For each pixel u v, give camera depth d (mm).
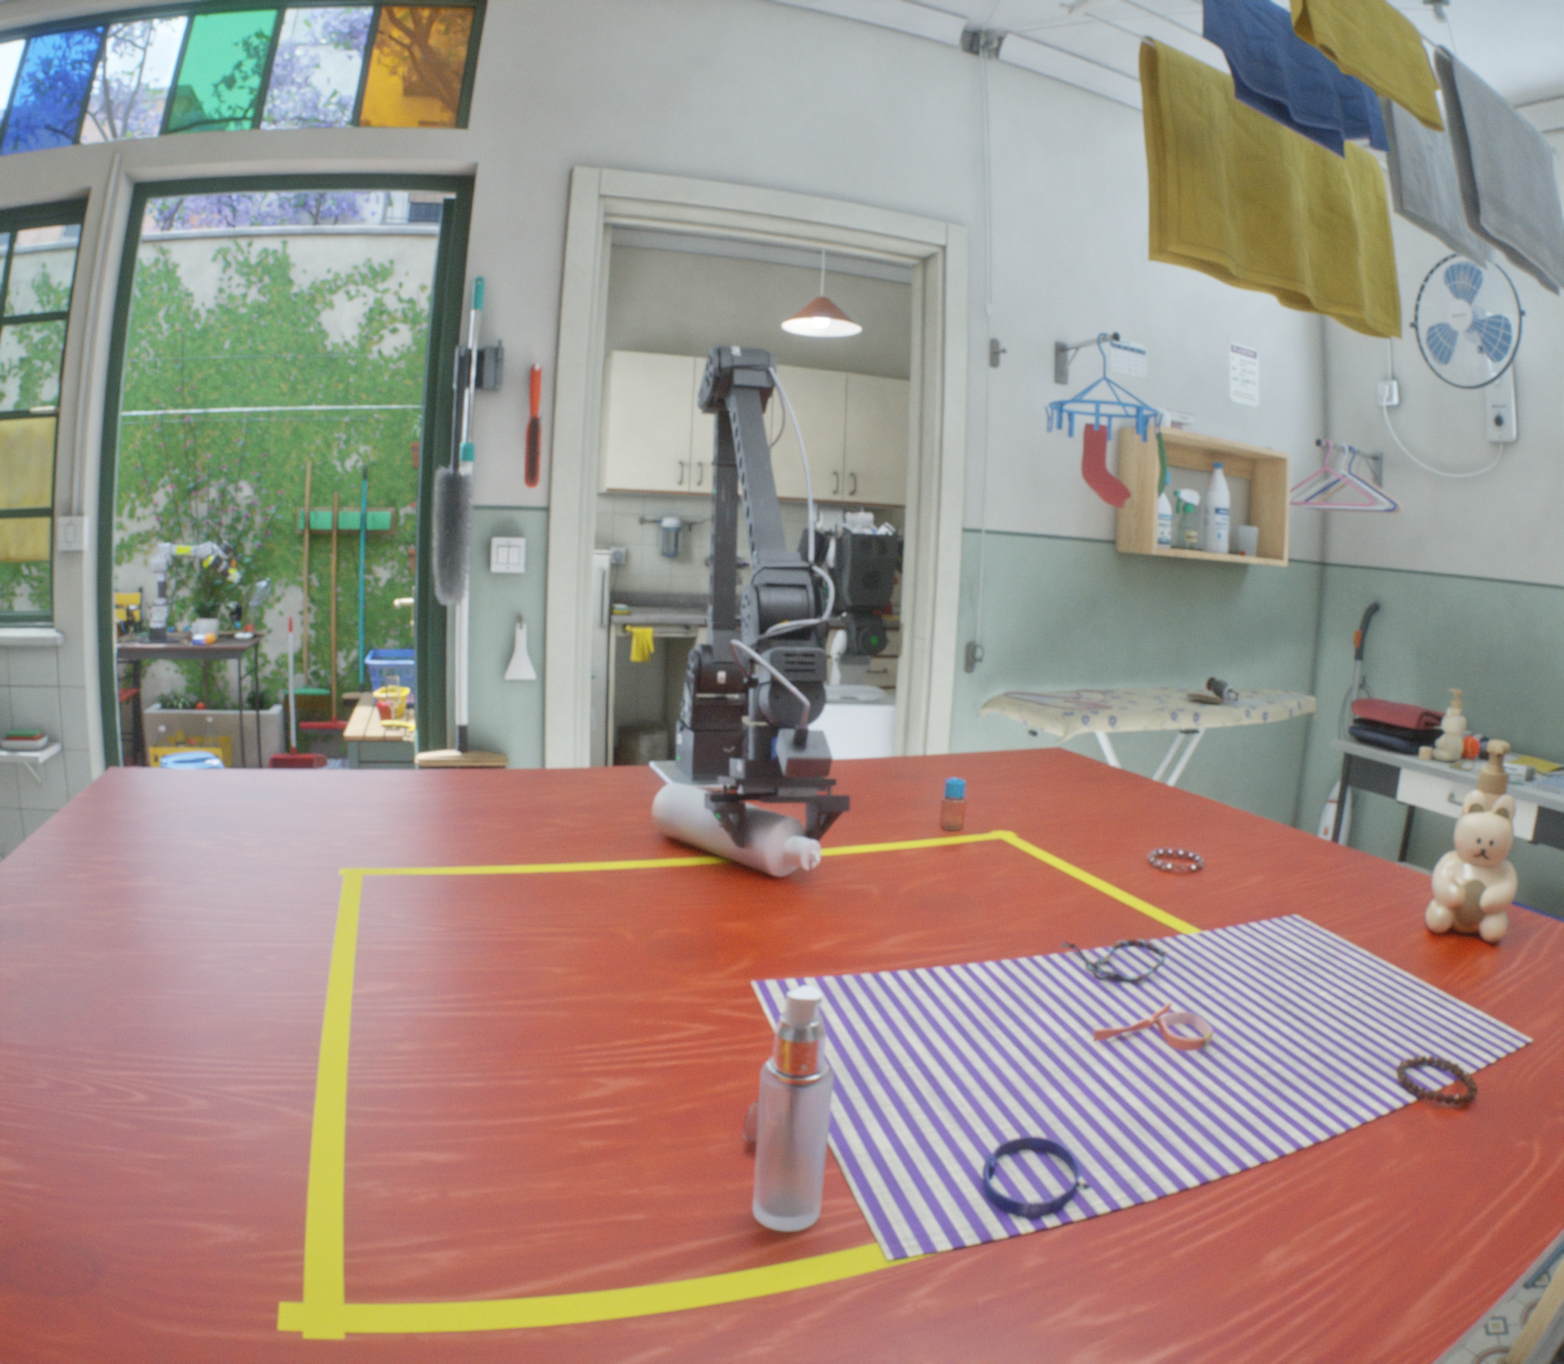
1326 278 1684
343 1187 422
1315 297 1684
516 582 2194
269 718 4687
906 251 2445
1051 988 715
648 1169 478
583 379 2167
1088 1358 320
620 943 792
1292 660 3017
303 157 1895
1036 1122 524
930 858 1051
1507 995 600
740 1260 404
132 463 4474
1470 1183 379
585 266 2132
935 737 2563
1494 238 1285
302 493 4820
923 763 1526
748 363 1196
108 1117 426
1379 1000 634
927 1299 373
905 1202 450
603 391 4608
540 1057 592
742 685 1310
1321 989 670
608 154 2124
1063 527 2634
